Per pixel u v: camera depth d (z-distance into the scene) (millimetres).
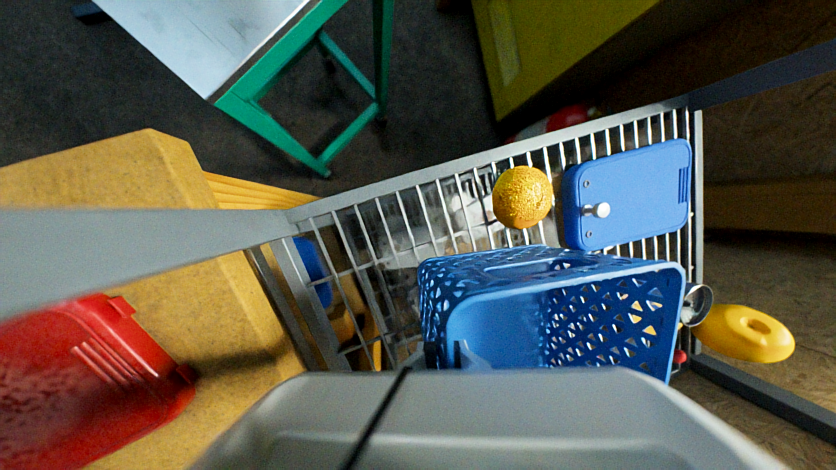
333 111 934
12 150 756
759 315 259
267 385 173
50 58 733
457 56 990
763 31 501
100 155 128
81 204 131
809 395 272
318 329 215
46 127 763
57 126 769
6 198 123
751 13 507
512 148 220
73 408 135
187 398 156
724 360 344
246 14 267
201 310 154
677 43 642
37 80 736
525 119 1105
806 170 510
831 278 417
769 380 301
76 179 128
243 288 165
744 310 267
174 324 153
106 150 128
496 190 208
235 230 121
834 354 303
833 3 413
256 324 166
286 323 302
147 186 136
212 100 282
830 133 465
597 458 58
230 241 115
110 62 767
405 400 86
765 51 508
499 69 862
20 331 123
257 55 282
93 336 130
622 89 816
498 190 205
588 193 227
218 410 169
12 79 723
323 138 946
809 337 334
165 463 168
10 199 124
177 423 165
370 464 64
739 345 257
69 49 738
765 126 546
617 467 55
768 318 254
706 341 288
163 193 138
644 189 241
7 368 125
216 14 261
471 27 979
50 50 729
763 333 249
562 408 73
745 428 265
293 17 280
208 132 862
